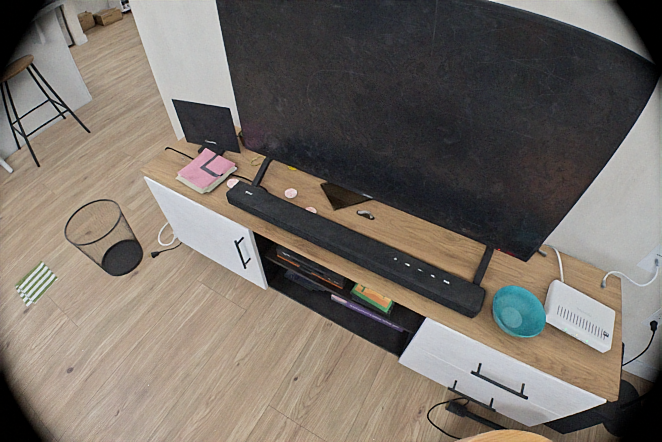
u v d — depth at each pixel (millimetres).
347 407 1127
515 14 472
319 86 773
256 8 701
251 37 766
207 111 1050
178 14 1113
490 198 746
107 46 3332
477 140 664
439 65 597
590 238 906
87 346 1224
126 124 2262
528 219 729
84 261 1492
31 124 2128
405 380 1190
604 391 653
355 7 597
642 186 720
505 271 871
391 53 629
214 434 1053
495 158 671
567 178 613
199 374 1185
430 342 883
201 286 1429
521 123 591
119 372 1168
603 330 713
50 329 1256
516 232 773
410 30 578
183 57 1266
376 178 889
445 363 930
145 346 1243
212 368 1202
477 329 763
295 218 908
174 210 1195
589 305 758
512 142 627
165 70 1383
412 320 1000
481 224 814
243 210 998
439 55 584
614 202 793
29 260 1479
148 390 1134
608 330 712
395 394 1157
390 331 1177
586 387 667
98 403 1086
